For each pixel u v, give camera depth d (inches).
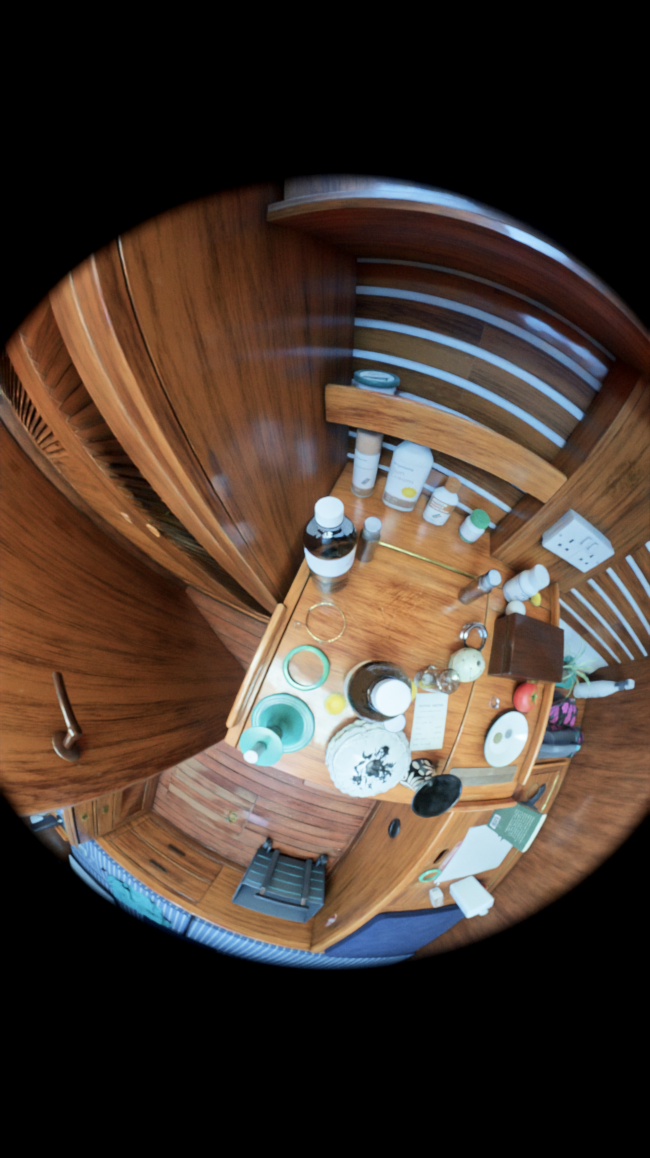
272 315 4.03
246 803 27.49
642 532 5.05
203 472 5.54
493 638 13.58
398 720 8.59
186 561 17.04
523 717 10.19
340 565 11.13
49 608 6.86
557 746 10.55
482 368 7.76
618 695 10.08
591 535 8.02
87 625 10.36
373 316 7.86
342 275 4.61
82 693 6.26
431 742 11.00
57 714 3.60
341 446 17.28
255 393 5.82
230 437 5.89
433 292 4.87
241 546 9.07
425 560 16.69
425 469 13.70
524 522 12.09
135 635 16.47
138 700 10.72
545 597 14.91
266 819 25.98
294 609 15.16
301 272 3.15
